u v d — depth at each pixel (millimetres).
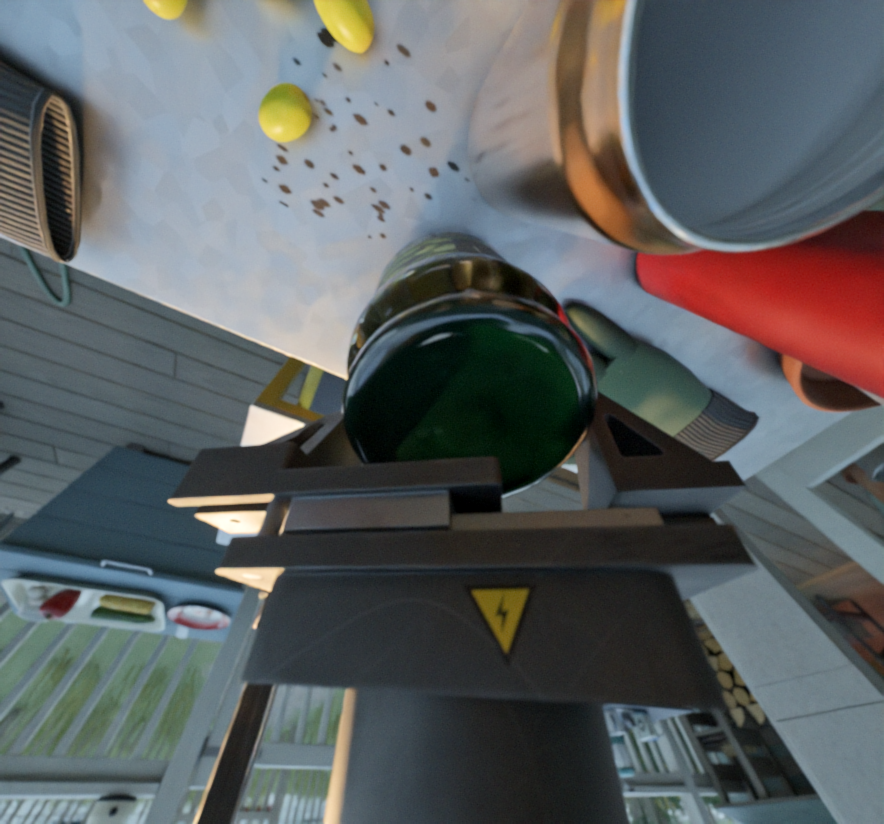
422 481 72
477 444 107
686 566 53
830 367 113
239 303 214
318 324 225
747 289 133
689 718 2443
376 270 205
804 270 114
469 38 147
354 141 167
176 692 3346
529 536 60
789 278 118
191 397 1255
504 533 61
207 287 208
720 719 2248
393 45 147
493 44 148
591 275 211
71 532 1066
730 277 141
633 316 229
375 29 144
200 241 192
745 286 134
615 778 54
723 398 252
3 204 157
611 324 216
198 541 1223
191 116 159
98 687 1266
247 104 157
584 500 118
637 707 1561
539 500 1711
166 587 1102
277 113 145
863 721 309
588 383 93
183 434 1364
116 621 1139
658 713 1658
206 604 1186
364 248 197
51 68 148
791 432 302
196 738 1269
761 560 426
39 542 1012
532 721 50
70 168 162
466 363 89
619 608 53
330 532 73
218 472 85
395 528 69
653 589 54
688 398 243
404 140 167
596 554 56
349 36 135
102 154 167
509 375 92
